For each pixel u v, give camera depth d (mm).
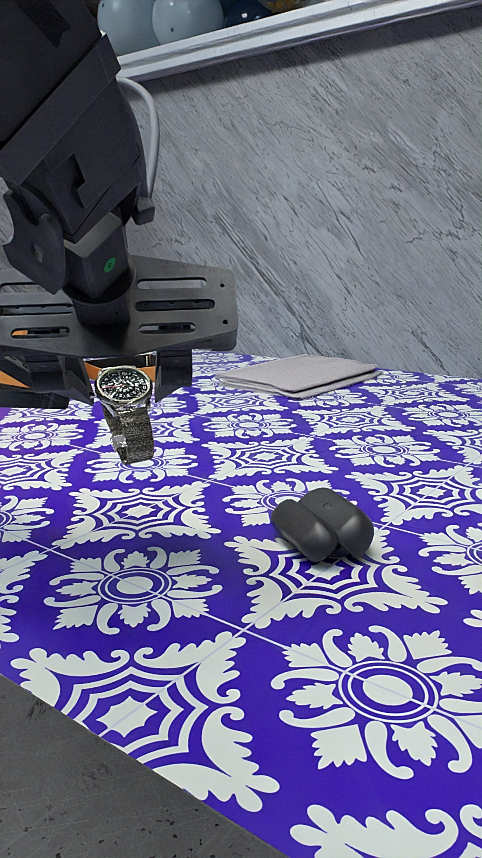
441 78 960
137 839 211
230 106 1187
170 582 426
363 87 1032
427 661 341
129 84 387
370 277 1096
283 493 573
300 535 445
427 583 419
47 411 875
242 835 212
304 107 1100
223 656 349
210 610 393
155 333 391
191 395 951
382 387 978
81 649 357
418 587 414
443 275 1022
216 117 1210
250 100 1159
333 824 247
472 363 1025
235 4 1832
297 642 360
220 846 208
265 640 362
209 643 360
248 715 305
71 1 223
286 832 244
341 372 1022
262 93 1142
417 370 1083
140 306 397
